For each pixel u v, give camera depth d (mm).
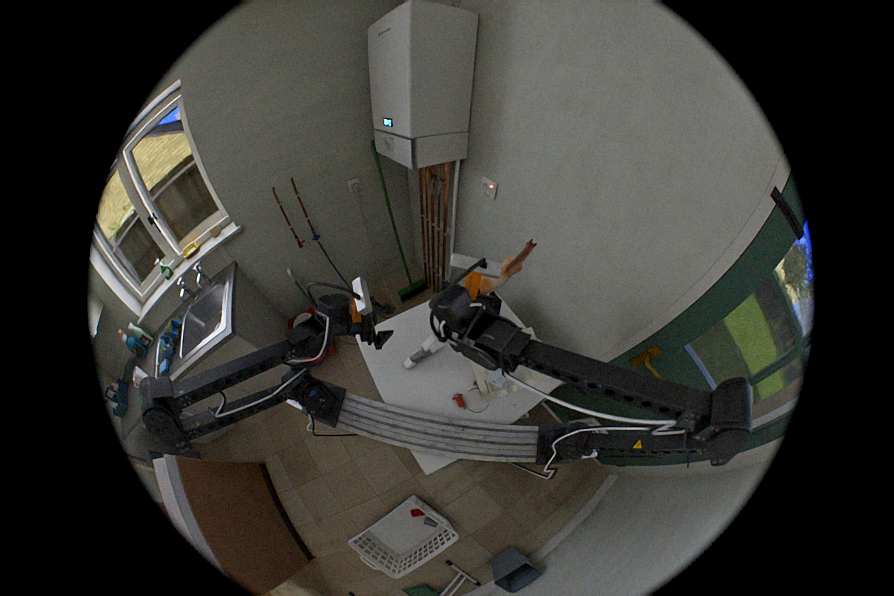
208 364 584
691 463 338
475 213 1027
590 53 220
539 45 293
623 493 670
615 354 691
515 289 1073
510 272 470
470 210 1045
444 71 468
